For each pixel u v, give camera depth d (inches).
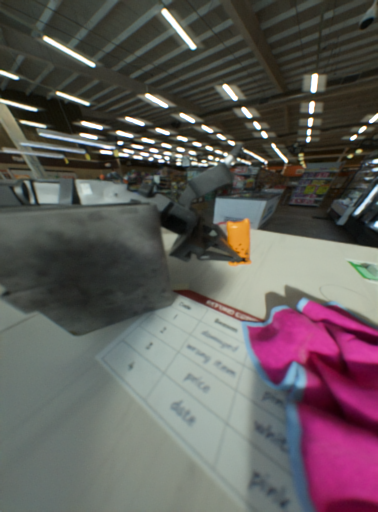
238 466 3.65
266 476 3.53
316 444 3.54
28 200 6.47
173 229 8.00
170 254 6.29
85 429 4.21
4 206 25.98
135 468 3.64
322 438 3.51
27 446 3.94
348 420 4.00
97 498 3.29
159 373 5.43
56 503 3.24
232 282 10.46
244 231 7.97
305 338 5.66
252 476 3.53
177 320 7.52
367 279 10.81
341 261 13.35
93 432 4.16
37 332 6.92
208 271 11.75
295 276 11.17
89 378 5.31
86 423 4.32
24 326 7.21
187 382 5.19
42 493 3.34
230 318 7.64
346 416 4.05
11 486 3.42
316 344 5.87
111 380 5.26
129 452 3.86
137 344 6.40
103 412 4.53
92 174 495.10
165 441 4.02
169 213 7.56
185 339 6.61
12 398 4.81
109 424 4.30
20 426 4.26
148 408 4.59
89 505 3.22
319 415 3.83
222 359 5.87
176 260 13.39
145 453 3.84
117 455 3.81
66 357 5.94
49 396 4.86
